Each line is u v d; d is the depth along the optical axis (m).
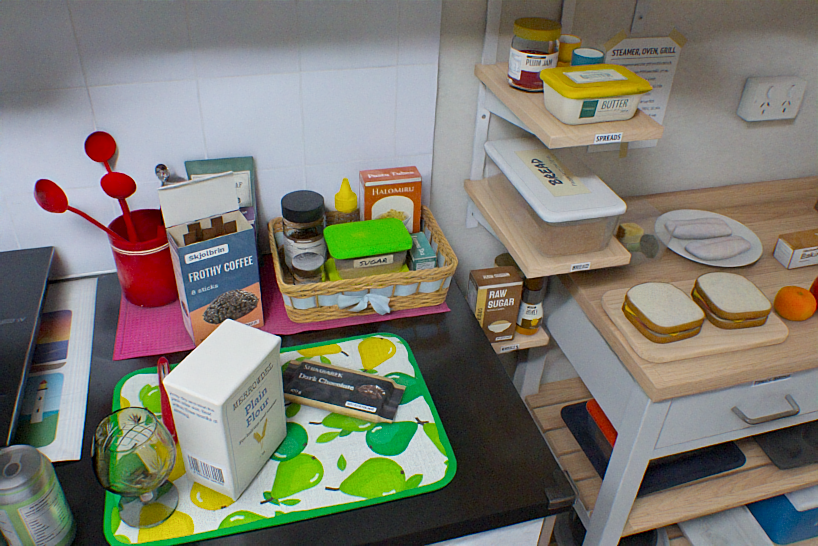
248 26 0.985
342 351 1.002
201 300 0.960
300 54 1.029
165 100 1.012
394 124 1.137
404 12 1.036
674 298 1.101
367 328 1.054
